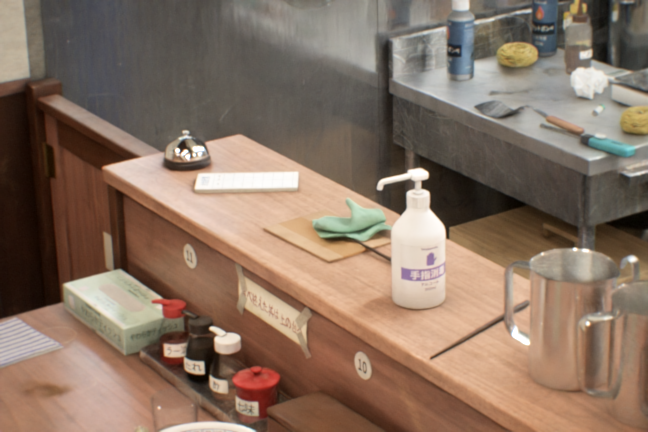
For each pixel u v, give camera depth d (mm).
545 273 2427
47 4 3941
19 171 4027
